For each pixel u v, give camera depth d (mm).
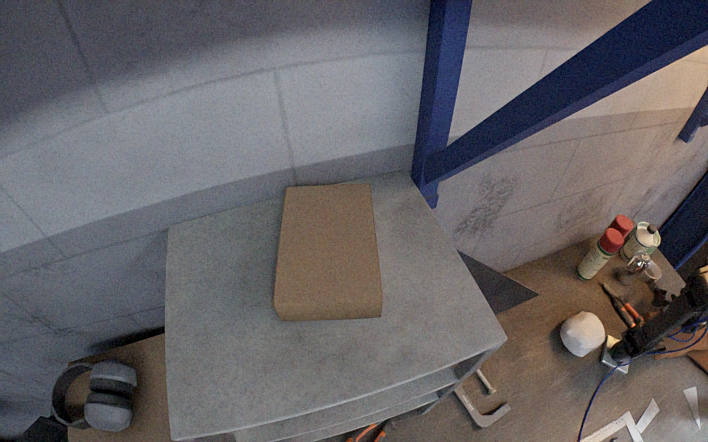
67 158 314
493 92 452
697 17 97
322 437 510
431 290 373
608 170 750
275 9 289
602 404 685
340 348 331
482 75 424
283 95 365
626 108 576
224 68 318
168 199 416
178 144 364
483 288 812
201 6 261
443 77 370
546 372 764
